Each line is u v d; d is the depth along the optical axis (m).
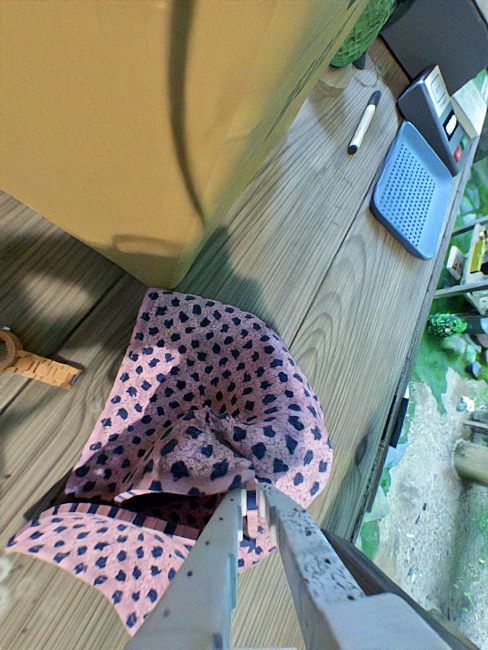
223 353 0.177
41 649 0.144
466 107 0.463
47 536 0.142
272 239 0.253
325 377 0.258
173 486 0.092
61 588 0.151
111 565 0.158
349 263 0.296
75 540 0.150
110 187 0.094
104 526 0.155
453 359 1.823
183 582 0.062
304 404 0.134
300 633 0.211
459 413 1.780
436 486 1.572
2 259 0.160
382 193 0.334
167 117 0.053
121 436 0.168
